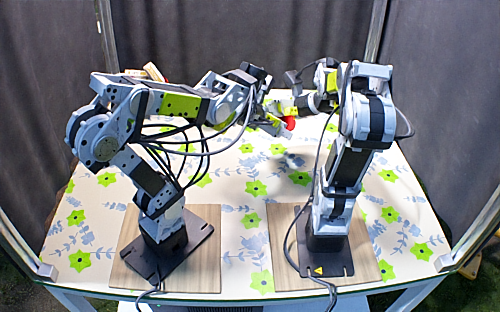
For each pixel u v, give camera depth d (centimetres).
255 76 63.6
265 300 63.8
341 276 65.5
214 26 114.4
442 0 69.2
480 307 130.9
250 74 63.4
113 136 42.5
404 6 92.3
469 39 62.4
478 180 64.6
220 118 58.8
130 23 108.9
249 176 91.6
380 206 83.3
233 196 85.5
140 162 49.9
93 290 61.1
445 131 78.2
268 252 72.2
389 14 105.9
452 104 73.9
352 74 45.6
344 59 124.2
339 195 59.7
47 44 71.7
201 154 50.5
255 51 122.0
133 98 42.0
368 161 53.6
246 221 79.1
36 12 63.1
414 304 81.0
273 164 95.8
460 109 70.3
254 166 94.9
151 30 112.6
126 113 42.7
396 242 73.7
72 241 70.6
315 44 119.6
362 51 122.6
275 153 99.8
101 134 40.9
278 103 81.9
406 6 91.1
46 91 76.1
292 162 96.7
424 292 75.0
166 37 115.0
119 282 62.6
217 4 108.4
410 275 65.9
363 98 44.4
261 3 109.1
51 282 60.3
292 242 73.3
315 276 65.2
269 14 112.7
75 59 92.6
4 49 52.8
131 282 62.9
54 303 132.4
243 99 61.7
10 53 54.9
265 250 72.6
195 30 114.5
